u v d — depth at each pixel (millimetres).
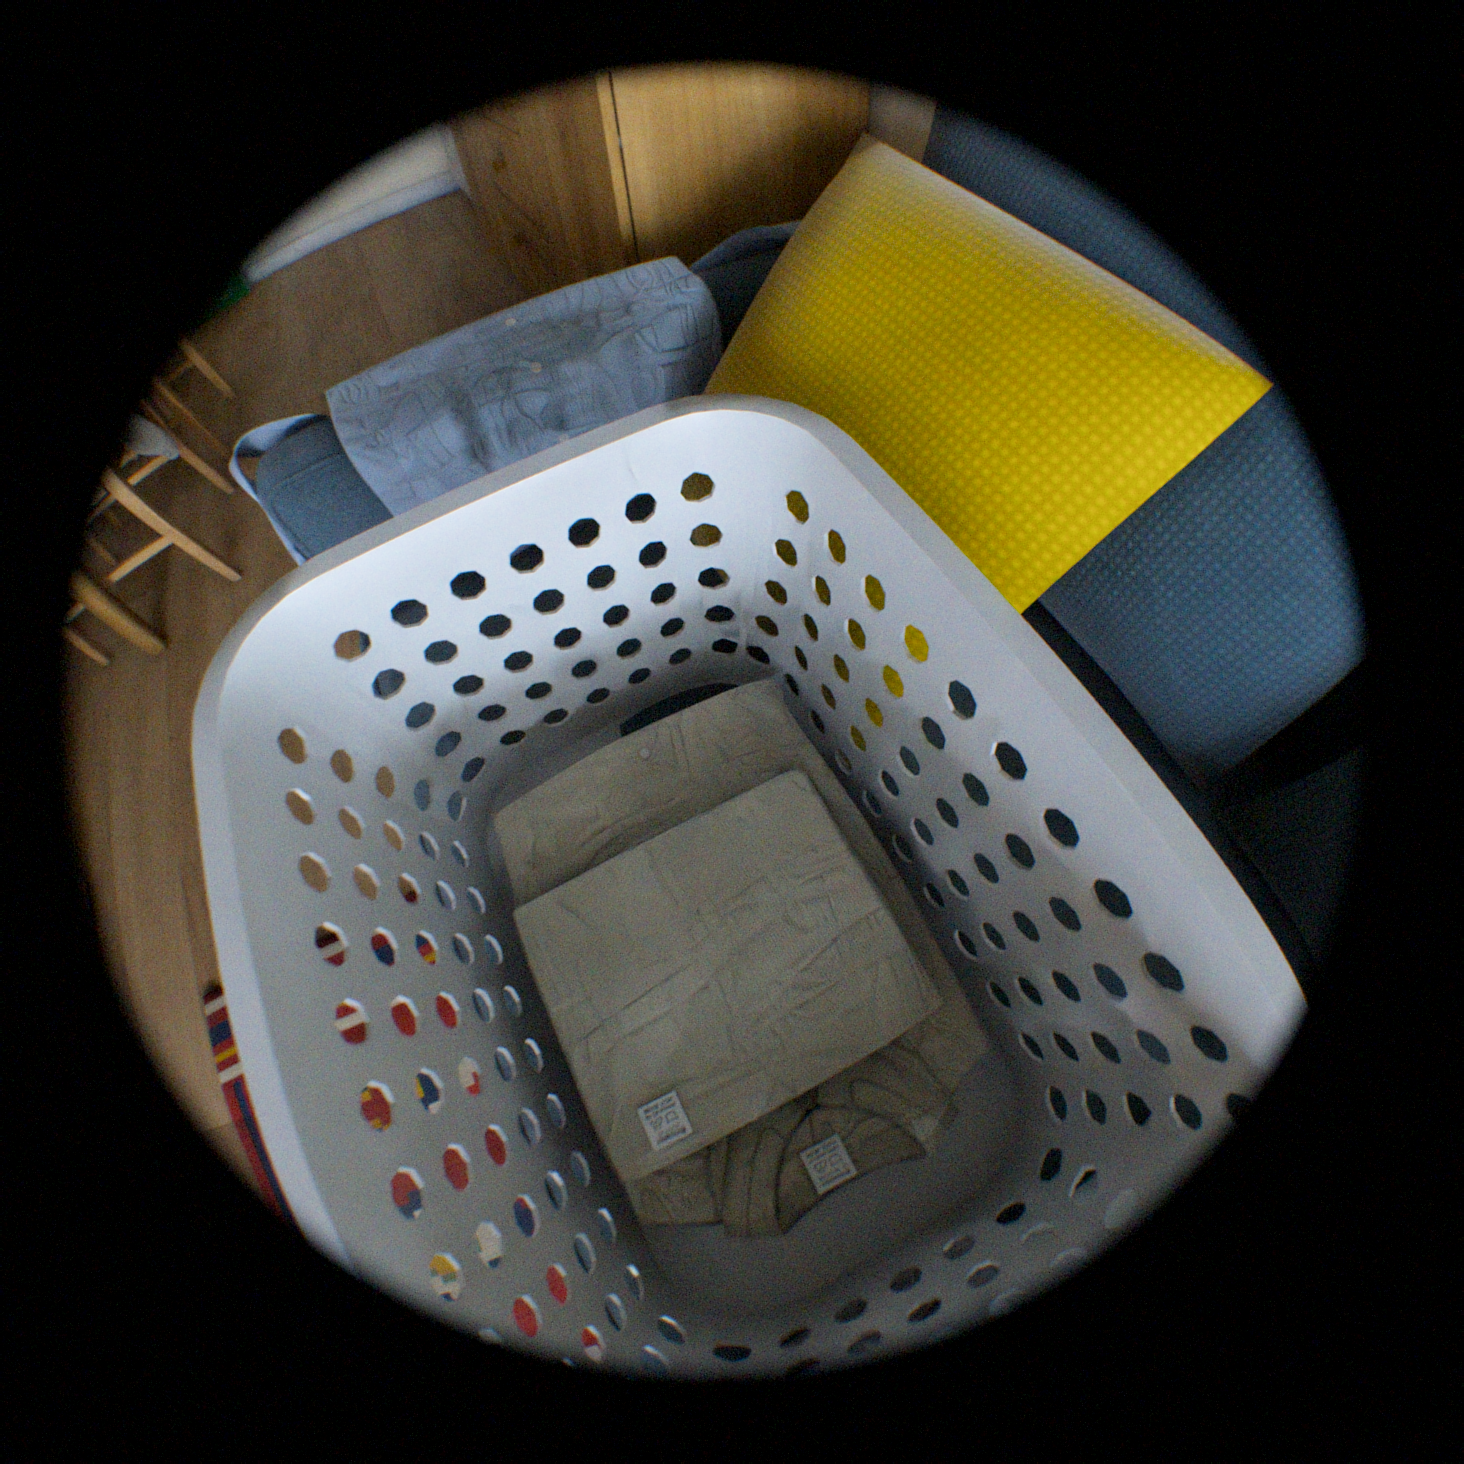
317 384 1560
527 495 324
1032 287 310
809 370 408
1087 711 239
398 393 499
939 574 274
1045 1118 354
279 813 275
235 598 1216
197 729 261
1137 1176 260
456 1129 269
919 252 349
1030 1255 269
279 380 1600
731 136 652
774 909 374
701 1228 366
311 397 1533
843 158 735
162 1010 838
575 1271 277
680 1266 355
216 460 1455
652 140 620
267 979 215
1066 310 300
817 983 353
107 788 1030
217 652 281
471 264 1803
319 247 2078
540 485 323
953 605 274
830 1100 349
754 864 385
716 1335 311
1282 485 293
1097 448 306
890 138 688
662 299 534
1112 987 419
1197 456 328
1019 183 353
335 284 1866
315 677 326
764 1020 345
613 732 531
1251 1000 192
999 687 268
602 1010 352
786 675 547
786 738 437
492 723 455
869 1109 346
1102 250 322
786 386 425
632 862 387
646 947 368
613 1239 332
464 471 537
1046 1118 353
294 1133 185
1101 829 242
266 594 295
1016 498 336
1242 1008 197
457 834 453
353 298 1788
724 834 391
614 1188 370
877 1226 360
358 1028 823
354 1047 239
